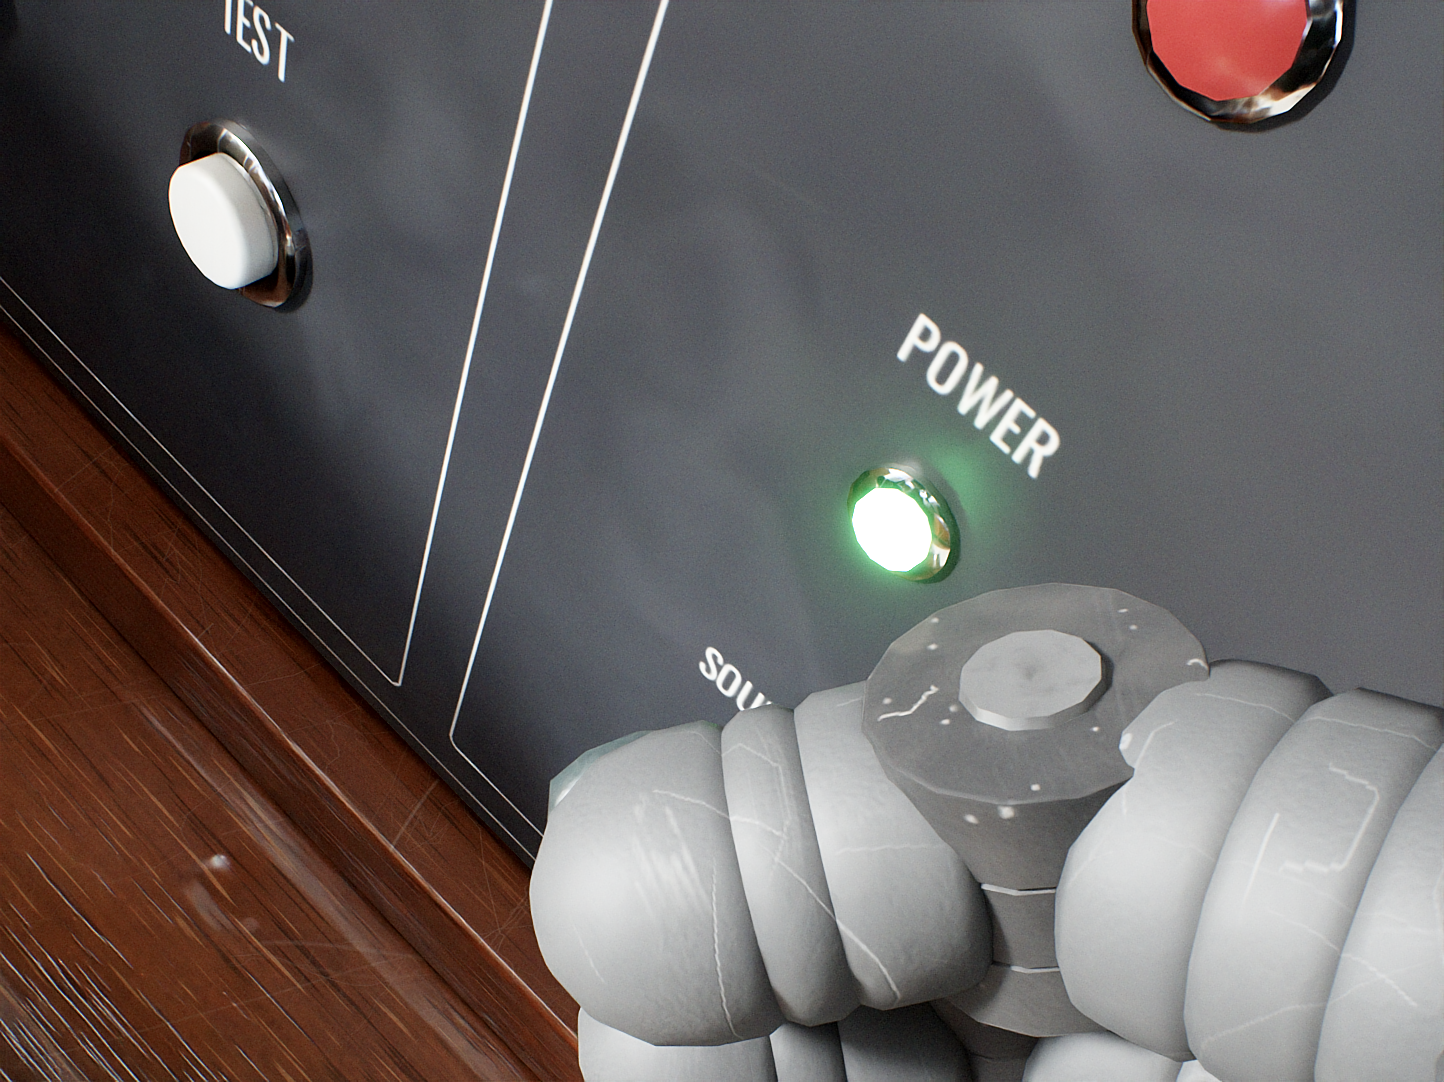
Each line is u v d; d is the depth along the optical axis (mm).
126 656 283
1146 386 115
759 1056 69
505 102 145
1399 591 110
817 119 121
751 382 145
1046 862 52
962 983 58
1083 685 54
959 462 133
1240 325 106
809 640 163
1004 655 56
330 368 199
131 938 256
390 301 180
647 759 59
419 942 266
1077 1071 65
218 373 223
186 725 280
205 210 183
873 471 139
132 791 270
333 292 187
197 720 281
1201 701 52
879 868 54
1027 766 52
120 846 264
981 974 58
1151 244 107
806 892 54
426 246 168
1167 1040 52
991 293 120
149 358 236
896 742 55
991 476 131
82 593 287
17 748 267
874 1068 69
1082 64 102
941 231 119
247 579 268
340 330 191
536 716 217
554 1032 246
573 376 164
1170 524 121
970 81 109
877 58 113
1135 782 50
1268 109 94
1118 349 115
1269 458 111
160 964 256
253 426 225
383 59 154
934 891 54
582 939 57
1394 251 95
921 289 124
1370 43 88
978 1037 68
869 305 129
